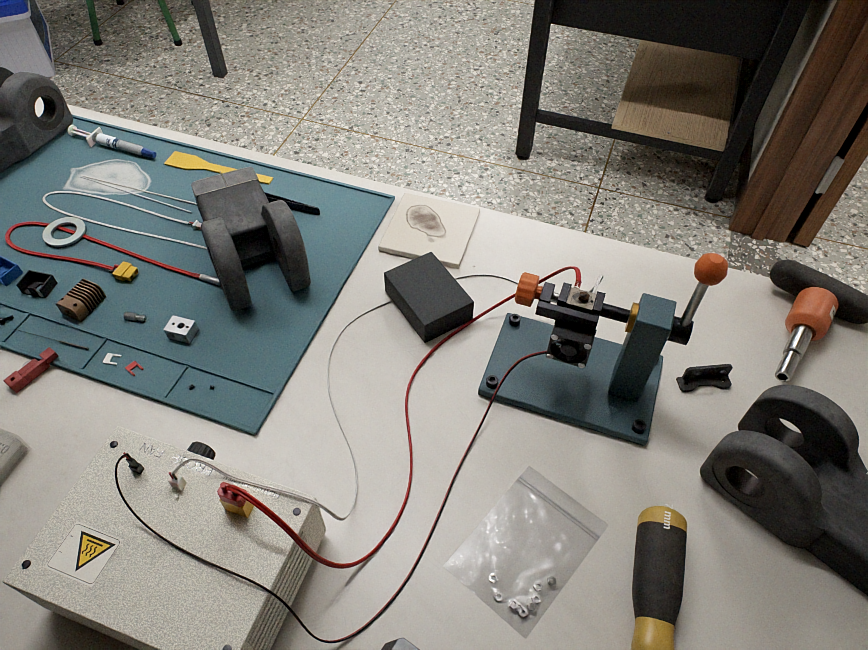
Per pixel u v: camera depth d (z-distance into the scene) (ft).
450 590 1.488
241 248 2.008
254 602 1.279
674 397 1.790
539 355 1.838
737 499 1.582
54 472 1.664
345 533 1.567
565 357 1.657
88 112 2.568
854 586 1.494
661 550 1.437
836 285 1.906
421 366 1.853
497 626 1.443
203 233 1.863
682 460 1.678
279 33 7.640
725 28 4.918
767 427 1.642
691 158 6.274
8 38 6.703
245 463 1.676
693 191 5.995
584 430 1.730
